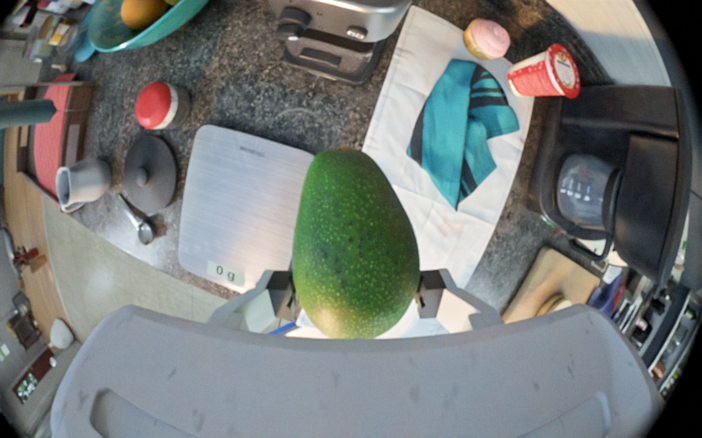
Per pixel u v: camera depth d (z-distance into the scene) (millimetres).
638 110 83
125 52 237
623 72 120
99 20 145
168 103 224
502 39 197
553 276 340
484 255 342
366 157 98
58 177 201
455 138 267
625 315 468
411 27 246
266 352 58
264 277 106
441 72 264
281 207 300
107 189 300
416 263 89
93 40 145
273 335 66
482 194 312
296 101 280
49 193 274
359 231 82
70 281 1471
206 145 276
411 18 241
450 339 58
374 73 269
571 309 53
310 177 97
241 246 315
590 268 365
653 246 74
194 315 1481
